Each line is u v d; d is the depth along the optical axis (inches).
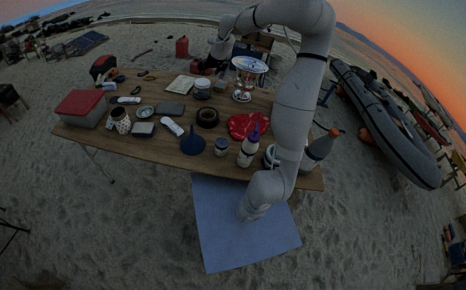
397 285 36.54
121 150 23.94
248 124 32.83
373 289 36.88
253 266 41.35
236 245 21.92
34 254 19.83
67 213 34.19
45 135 46.32
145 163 54.25
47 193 34.07
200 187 26.49
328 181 66.39
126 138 25.56
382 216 59.60
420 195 75.79
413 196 73.24
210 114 32.59
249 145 22.74
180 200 49.55
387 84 339.85
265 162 26.76
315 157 24.06
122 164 51.54
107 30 148.29
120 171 49.78
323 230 51.98
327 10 7.75
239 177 25.96
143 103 31.63
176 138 27.96
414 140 76.04
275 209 26.71
